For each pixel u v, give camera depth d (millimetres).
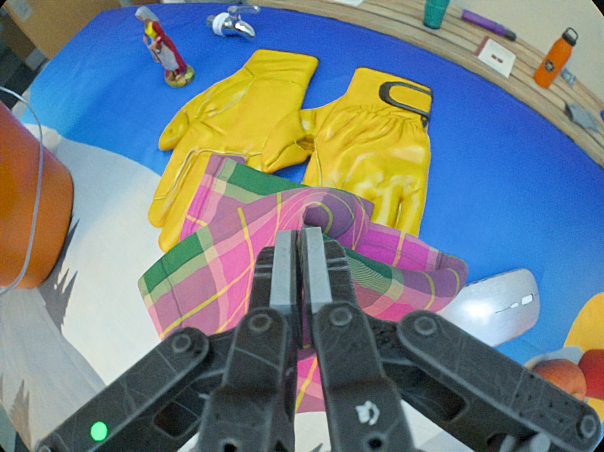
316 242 87
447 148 234
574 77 598
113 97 315
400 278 137
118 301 223
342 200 149
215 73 295
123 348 208
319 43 294
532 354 167
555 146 222
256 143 227
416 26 729
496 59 654
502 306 164
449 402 53
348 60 279
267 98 240
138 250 236
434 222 215
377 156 214
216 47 314
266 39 307
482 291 174
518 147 227
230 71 293
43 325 223
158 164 262
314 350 161
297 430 177
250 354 54
